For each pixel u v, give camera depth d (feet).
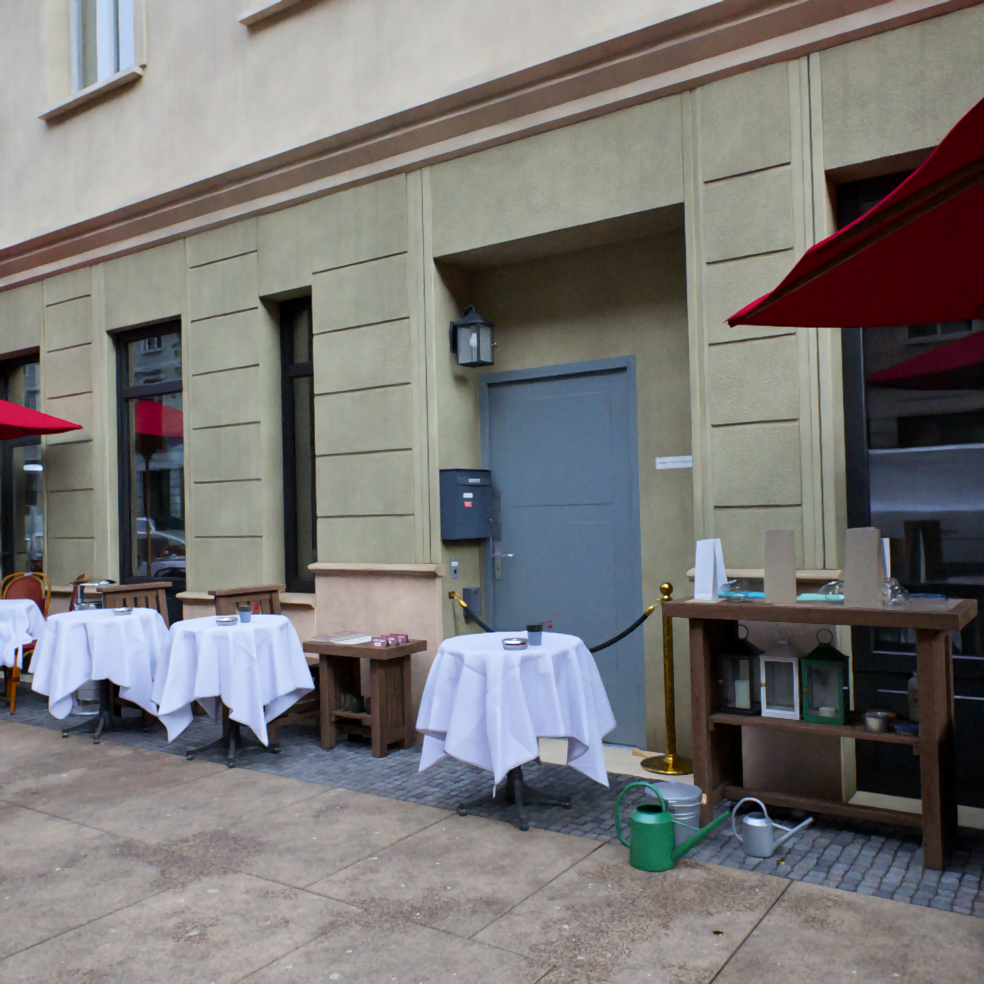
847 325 11.165
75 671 17.466
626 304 16.348
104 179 23.186
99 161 23.309
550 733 12.057
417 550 17.364
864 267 10.345
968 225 9.765
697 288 14.274
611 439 16.597
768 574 11.893
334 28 18.722
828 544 13.112
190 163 21.283
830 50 13.125
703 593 12.541
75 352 23.699
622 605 16.463
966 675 12.759
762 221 13.655
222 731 17.818
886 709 12.020
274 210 19.549
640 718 16.169
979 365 17.182
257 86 20.011
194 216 20.857
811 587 13.149
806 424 13.313
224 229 20.449
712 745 12.562
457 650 12.439
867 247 9.939
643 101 14.747
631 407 16.286
